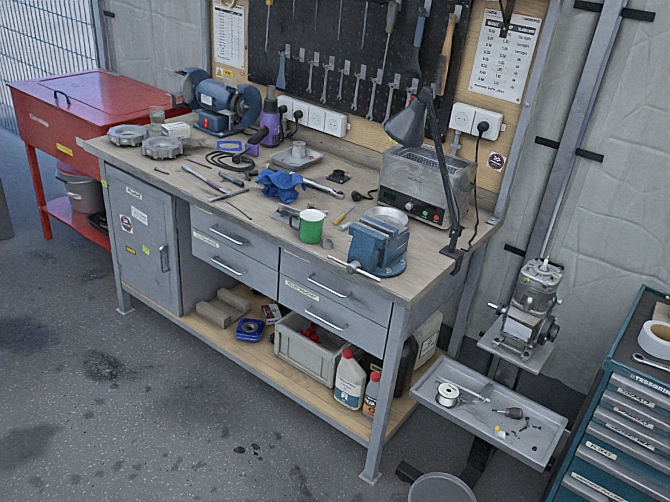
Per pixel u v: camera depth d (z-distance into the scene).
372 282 1.648
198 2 2.676
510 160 1.940
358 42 2.132
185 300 2.455
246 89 2.353
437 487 1.940
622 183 1.854
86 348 2.543
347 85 2.235
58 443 2.109
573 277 2.071
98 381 2.384
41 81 2.870
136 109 2.648
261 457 2.137
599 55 1.710
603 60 1.710
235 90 2.304
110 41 3.166
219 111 2.344
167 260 2.346
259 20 2.374
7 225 3.196
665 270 1.894
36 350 2.505
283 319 2.264
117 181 2.344
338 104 2.296
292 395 2.189
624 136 1.791
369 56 2.127
